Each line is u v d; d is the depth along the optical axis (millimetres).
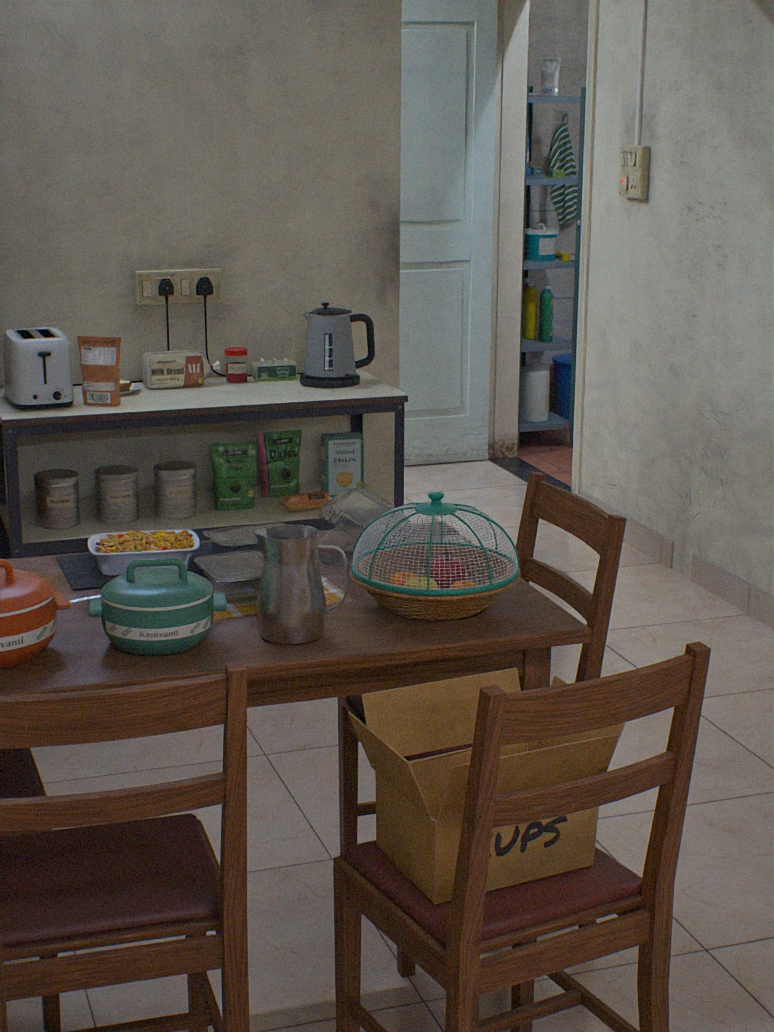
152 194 4734
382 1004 3081
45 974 2400
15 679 2644
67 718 2230
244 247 4862
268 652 2773
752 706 4542
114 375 4467
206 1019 2700
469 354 7249
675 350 5660
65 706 2222
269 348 4966
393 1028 3004
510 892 2537
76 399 4576
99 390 4471
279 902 3457
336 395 4651
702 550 5591
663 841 2497
